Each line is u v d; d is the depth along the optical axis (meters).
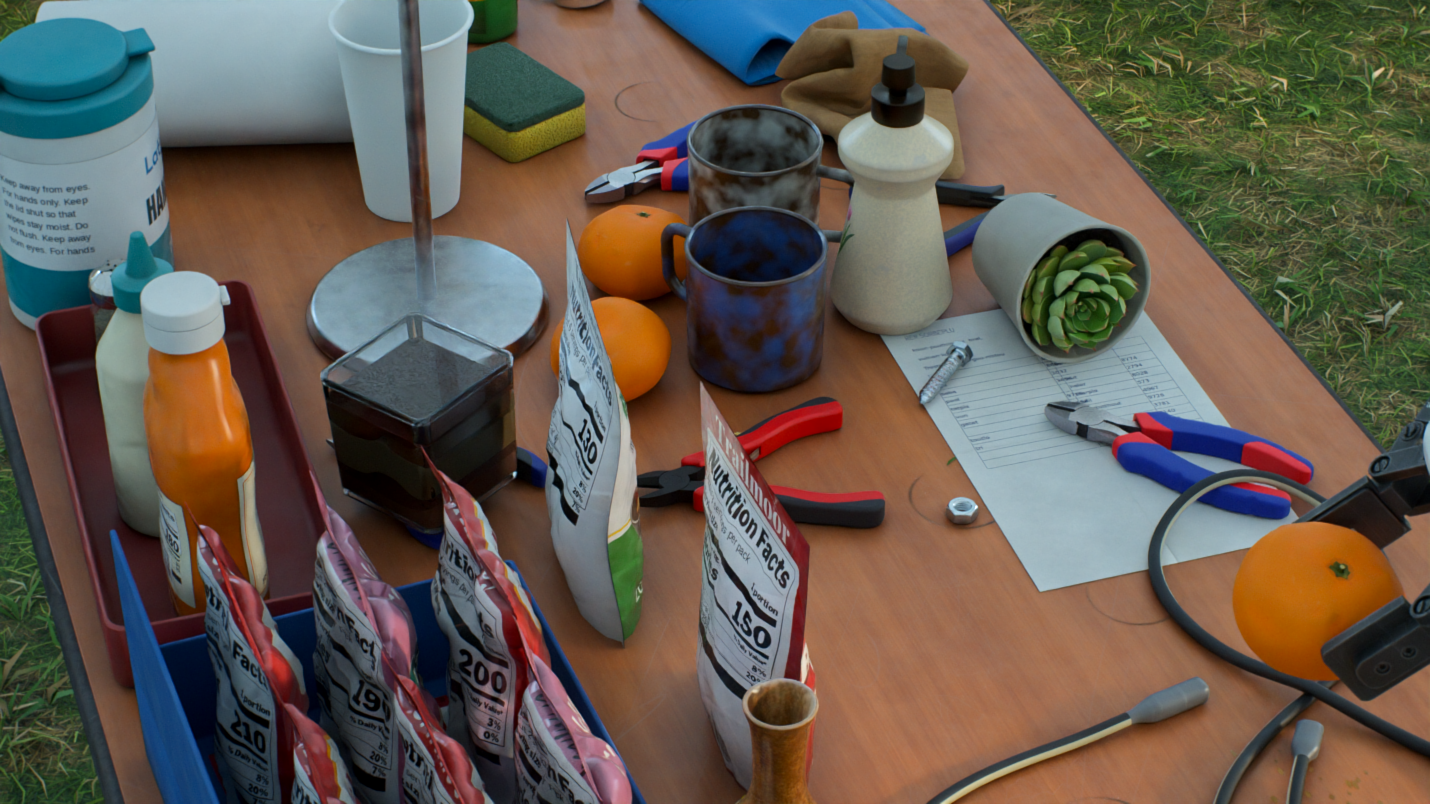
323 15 1.903
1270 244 3.201
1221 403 1.737
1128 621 1.581
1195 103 3.437
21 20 3.557
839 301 1.786
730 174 1.784
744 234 1.762
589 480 1.508
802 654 1.397
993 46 2.070
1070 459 1.693
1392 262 3.176
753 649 1.399
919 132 1.721
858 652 1.560
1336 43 3.556
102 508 1.646
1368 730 1.513
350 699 1.397
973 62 2.052
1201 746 1.504
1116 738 1.508
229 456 1.479
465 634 1.404
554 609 1.586
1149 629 1.576
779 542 1.370
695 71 2.039
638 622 1.579
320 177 1.928
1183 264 1.854
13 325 1.794
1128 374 1.759
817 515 1.639
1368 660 1.118
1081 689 1.538
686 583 1.604
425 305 1.788
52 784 2.520
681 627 1.576
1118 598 1.596
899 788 1.479
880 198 1.738
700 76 2.033
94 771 2.517
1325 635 1.132
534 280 1.813
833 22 1.986
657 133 1.973
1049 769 1.490
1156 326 1.800
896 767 1.491
